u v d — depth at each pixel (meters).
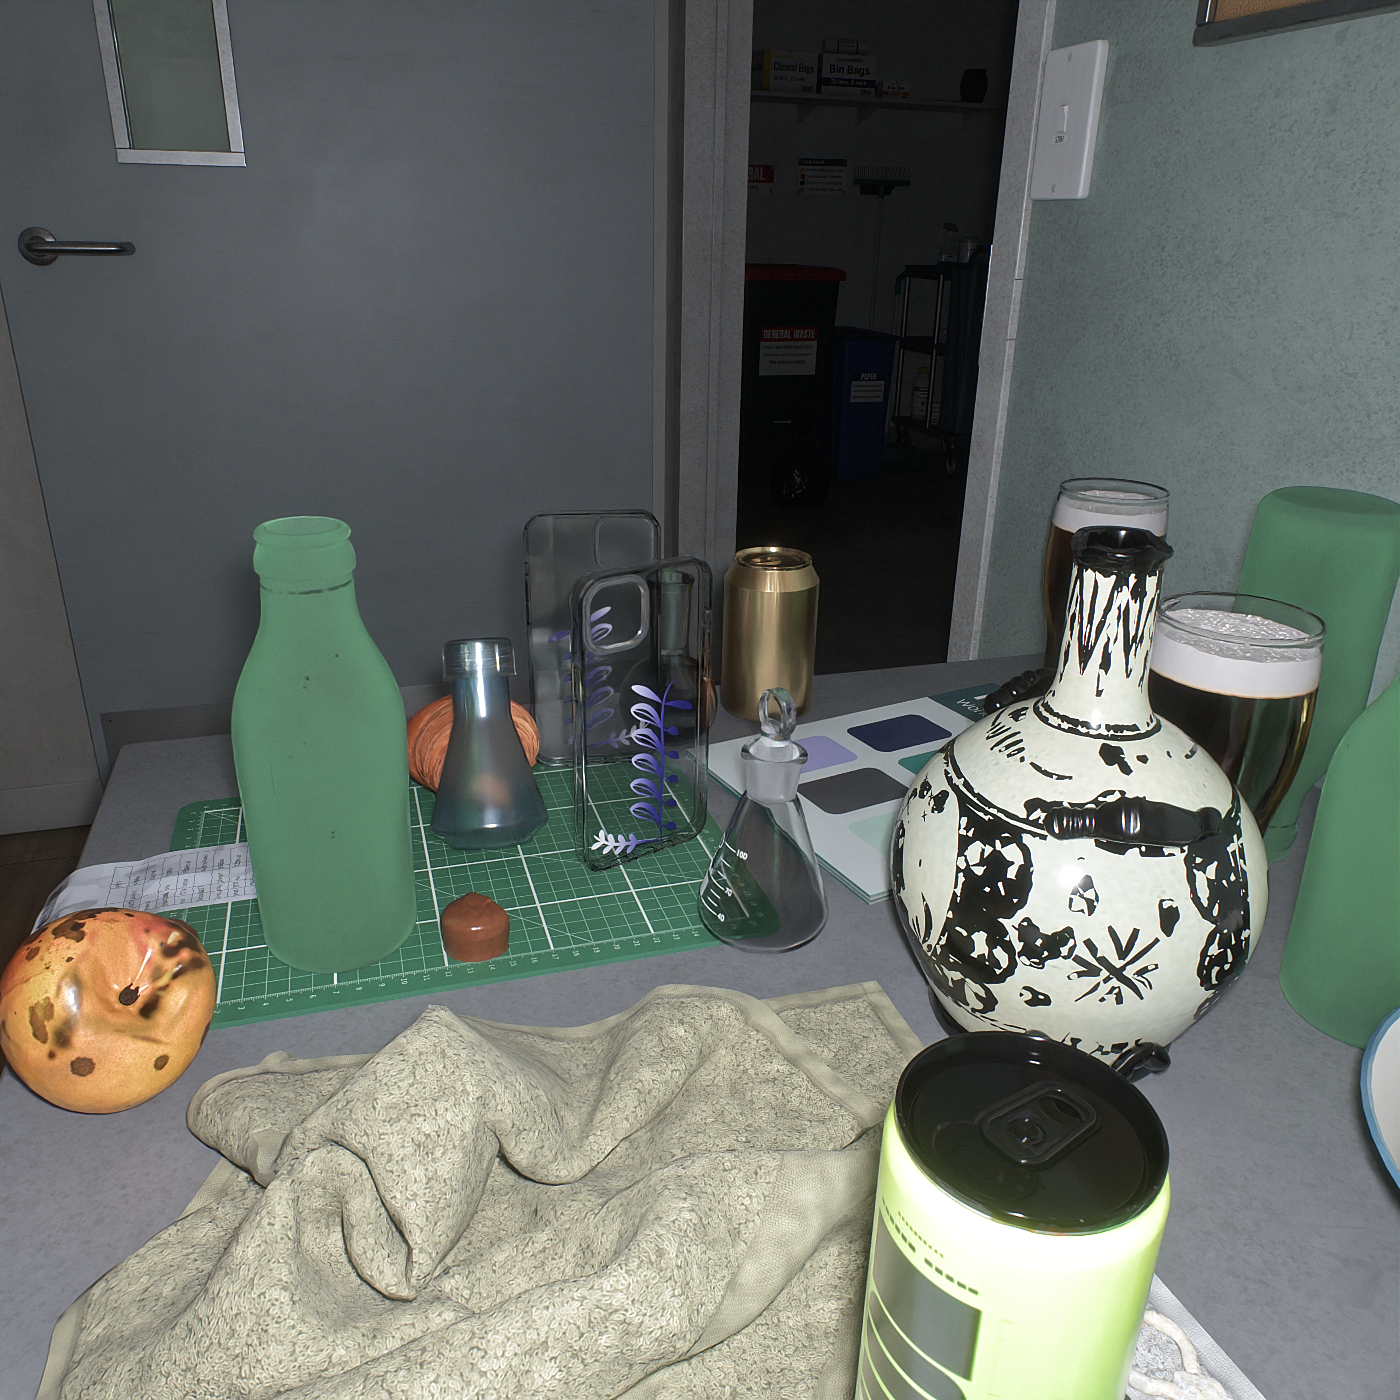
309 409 1.876
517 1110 0.366
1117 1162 0.226
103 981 0.427
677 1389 0.335
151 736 2.001
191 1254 0.365
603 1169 0.416
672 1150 0.411
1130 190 0.889
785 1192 0.345
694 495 2.135
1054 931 0.415
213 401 1.831
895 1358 0.238
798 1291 0.367
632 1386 0.316
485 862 0.619
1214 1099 0.464
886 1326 0.240
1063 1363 0.218
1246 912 0.425
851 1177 0.354
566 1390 0.300
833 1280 0.372
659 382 2.167
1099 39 0.897
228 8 1.644
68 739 2.087
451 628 2.082
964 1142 0.230
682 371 2.041
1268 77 0.752
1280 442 0.772
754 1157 0.356
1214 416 0.828
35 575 1.968
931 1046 0.250
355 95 1.729
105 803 0.680
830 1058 0.477
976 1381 0.223
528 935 0.557
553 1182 0.384
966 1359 0.223
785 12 4.956
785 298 4.774
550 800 0.687
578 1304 0.304
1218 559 0.838
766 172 5.180
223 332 1.798
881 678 0.893
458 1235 0.357
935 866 0.447
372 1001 0.510
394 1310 0.334
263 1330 0.310
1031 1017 0.437
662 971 0.537
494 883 0.600
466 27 1.736
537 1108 0.377
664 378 2.167
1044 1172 0.223
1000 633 1.130
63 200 1.674
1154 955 0.411
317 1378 0.311
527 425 1.985
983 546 1.131
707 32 1.847
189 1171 0.419
